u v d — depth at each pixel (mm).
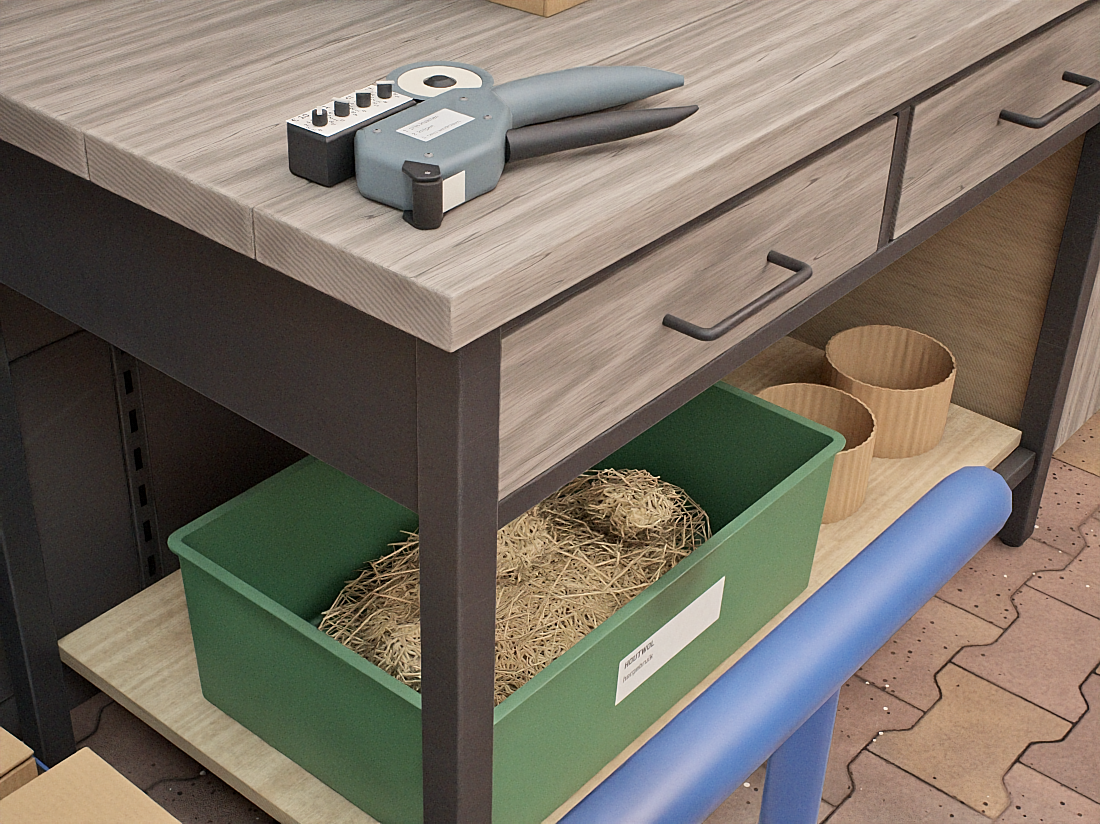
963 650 1991
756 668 498
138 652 1673
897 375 2128
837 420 1978
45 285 1325
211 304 1177
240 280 1140
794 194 1280
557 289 1021
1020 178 1979
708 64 1264
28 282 1342
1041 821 1758
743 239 1242
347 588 1659
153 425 1782
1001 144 1581
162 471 1820
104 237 1235
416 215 1002
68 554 1756
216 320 1181
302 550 1659
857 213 1384
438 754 1205
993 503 586
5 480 1538
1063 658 1984
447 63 1155
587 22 1336
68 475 1712
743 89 1222
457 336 957
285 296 1112
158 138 1113
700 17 1357
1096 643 2009
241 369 1186
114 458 1755
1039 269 2013
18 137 1180
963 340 2128
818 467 1647
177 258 1181
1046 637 2016
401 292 965
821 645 511
